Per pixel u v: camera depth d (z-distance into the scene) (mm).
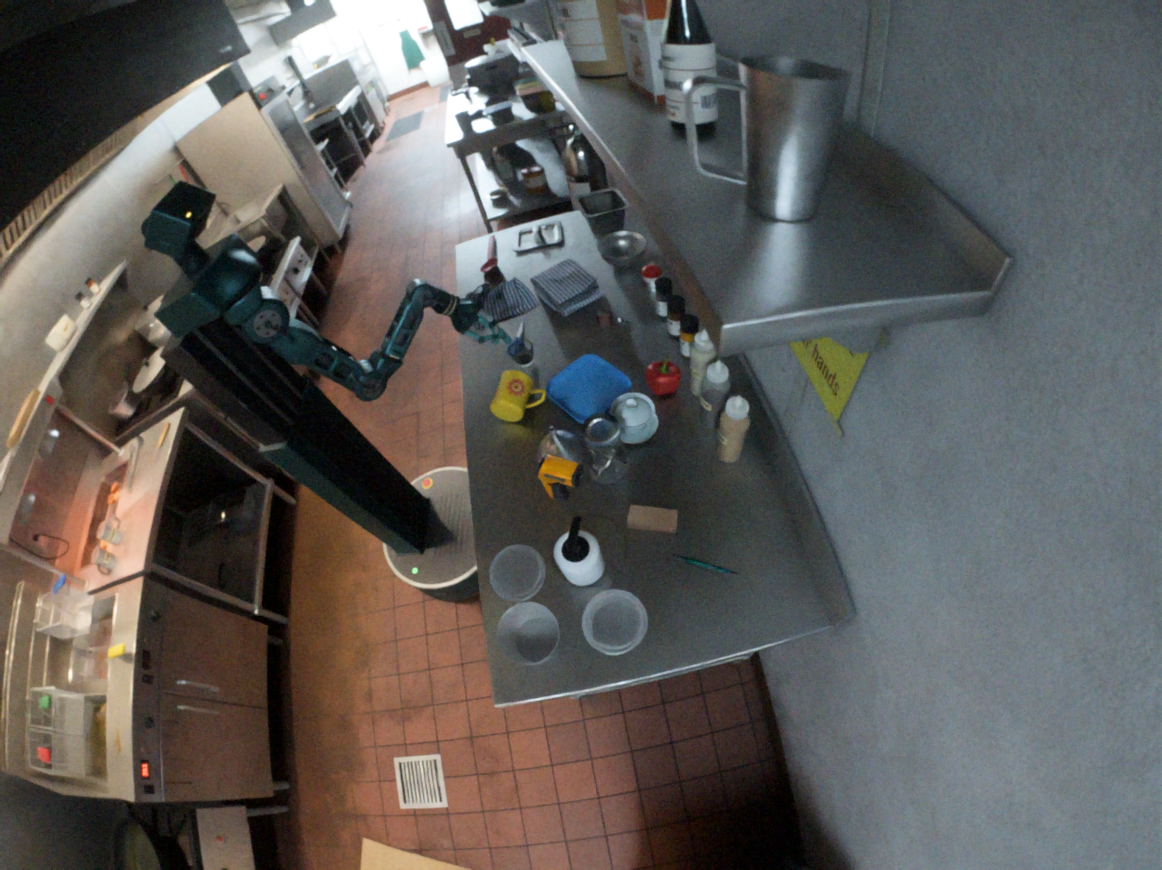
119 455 1616
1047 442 257
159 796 1018
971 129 200
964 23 129
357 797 1673
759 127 261
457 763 1675
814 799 1060
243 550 2004
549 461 901
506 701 877
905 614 557
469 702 1770
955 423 382
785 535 901
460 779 1647
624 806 1503
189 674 1358
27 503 1033
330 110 3724
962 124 206
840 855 864
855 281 288
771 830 1356
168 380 1613
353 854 1566
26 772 802
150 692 1151
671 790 1496
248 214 2783
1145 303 119
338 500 1375
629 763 1567
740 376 1007
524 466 1087
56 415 1379
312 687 1915
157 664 1221
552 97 2032
